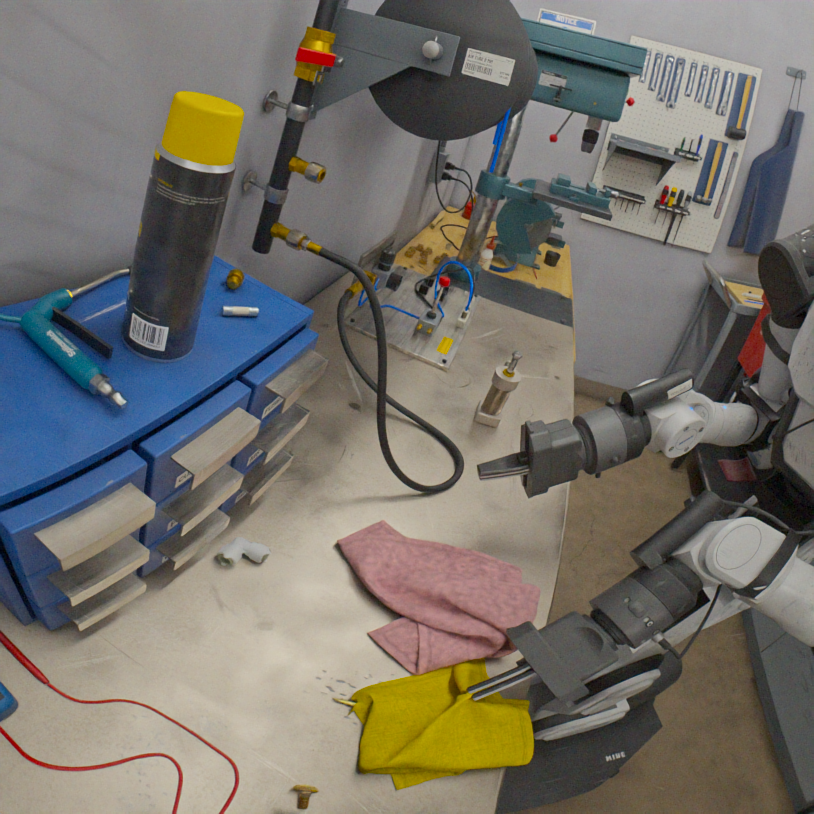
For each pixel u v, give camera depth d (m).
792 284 0.407
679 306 1.829
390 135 1.191
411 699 0.112
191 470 0.245
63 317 0.318
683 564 0.162
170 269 0.330
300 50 0.526
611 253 2.031
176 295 0.333
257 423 0.318
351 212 1.076
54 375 0.263
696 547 0.170
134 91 0.438
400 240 1.617
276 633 0.203
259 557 0.303
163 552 0.242
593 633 0.132
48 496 0.163
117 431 0.237
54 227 0.373
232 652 0.163
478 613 0.223
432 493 0.467
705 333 1.735
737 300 1.499
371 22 0.749
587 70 1.315
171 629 0.174
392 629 0.221
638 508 1.041
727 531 0.160
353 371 0.742
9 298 0.330
